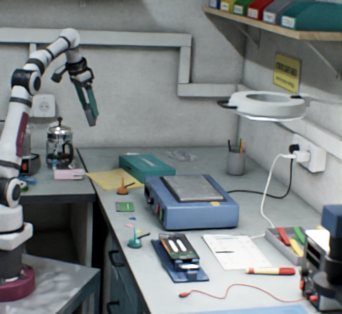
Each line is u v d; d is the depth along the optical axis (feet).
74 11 8.660
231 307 5.179
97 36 8.716
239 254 6.088
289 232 6.598
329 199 7.092
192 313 5.035
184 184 7.009
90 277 6.661
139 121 9.286
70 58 6.961
